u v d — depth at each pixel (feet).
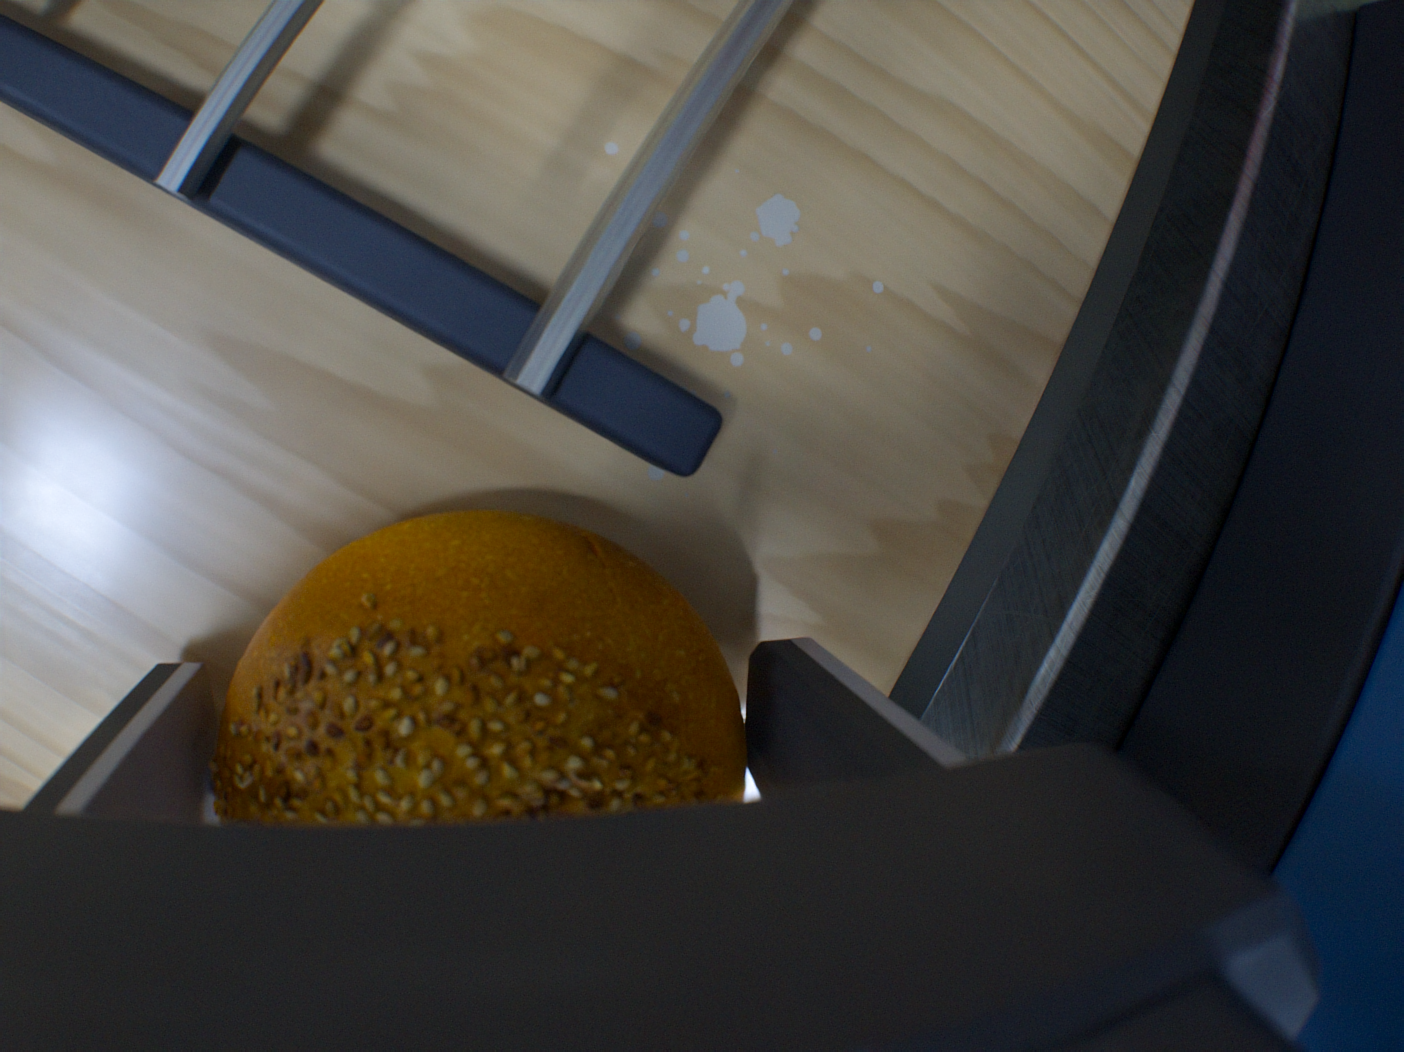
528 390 0.326
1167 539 0.525
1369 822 0.340
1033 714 0.508
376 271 0.306
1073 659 0.510
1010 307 0.456
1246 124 0.530
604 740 0.300
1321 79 0.540
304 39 0.320
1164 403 0.516
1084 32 0.449
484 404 0.375
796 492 0.430
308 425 0.351
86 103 0.252
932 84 0.421
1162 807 0.164
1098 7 0.451
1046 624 0.525
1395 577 0.394
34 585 0.314
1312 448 0.487
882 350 0.434
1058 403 0.964
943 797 0.174
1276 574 0.478
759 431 0.419
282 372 0.344
